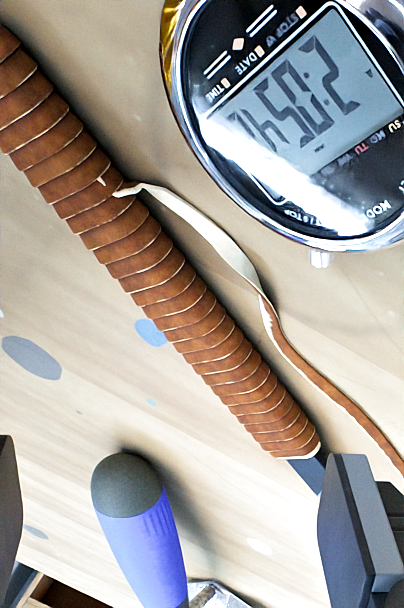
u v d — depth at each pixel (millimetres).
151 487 316
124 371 264
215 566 418
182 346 215
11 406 326
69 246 213
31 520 469
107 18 146
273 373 229
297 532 335
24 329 263
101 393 285
